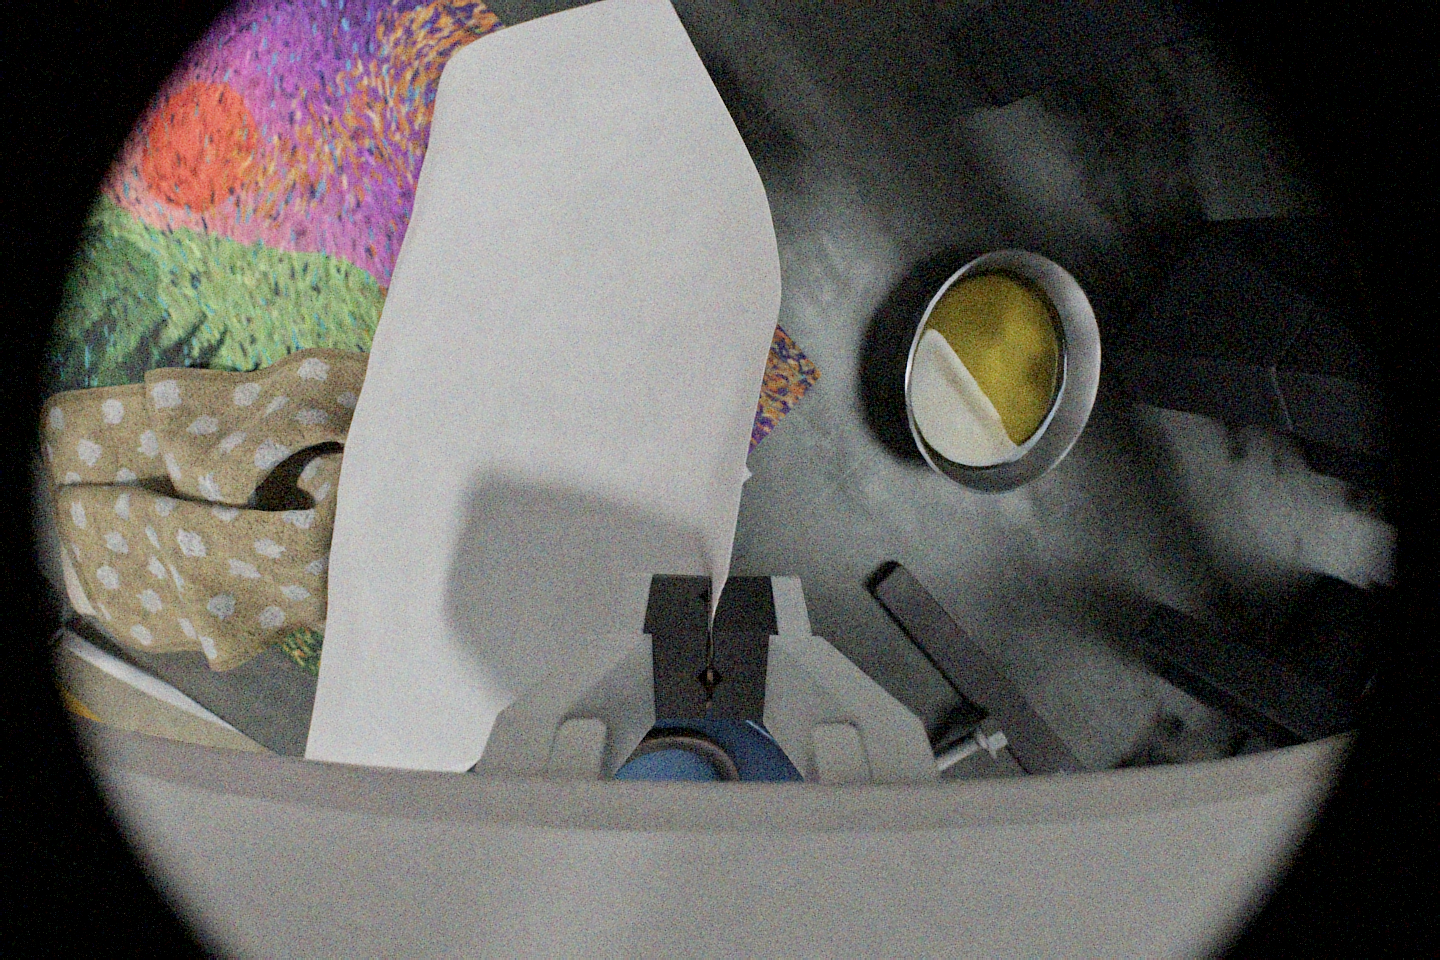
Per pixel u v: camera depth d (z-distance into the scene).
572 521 0.143
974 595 0.320
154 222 0.180
